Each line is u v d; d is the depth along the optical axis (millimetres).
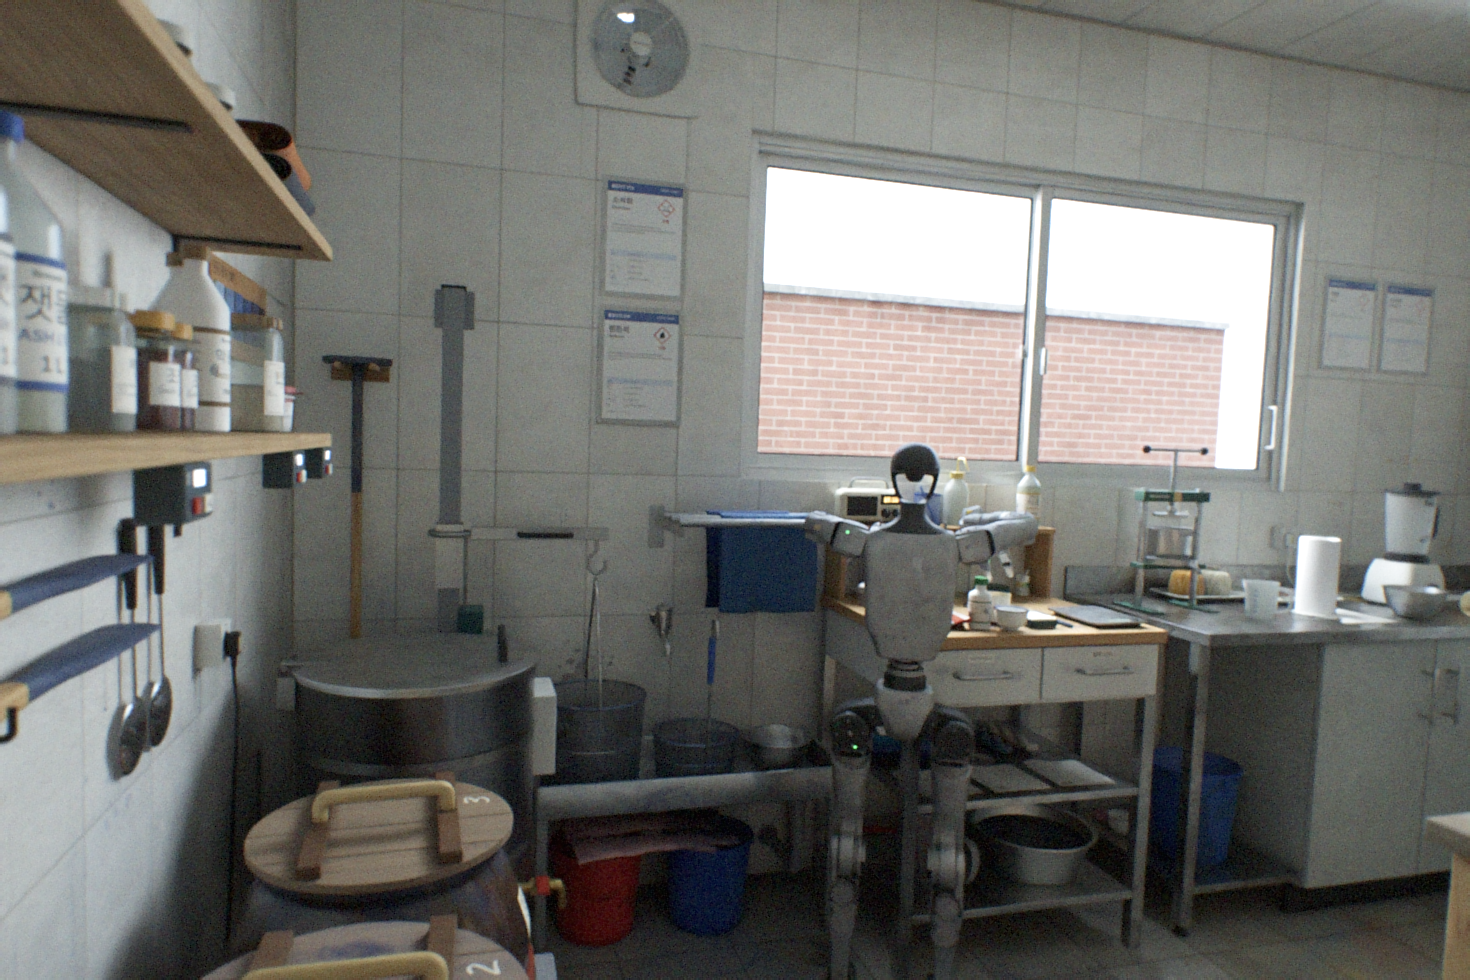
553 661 2555
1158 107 2964
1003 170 2855
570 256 2488
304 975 953
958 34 2754
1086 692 2329
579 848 2325
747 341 2668
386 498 2403
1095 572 3005
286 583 2337
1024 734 2816
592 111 2476
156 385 933
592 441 2540
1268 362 3204
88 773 1126
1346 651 2567
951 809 2095
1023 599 2785
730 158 2590
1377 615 2786
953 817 2101
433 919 1144
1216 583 2949
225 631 1592
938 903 2080
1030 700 2295
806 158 2727
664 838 2408
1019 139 2835
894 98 2712
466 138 2394
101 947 1176
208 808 1659
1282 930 2557
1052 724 3023
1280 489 3229
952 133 2772
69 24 662
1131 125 2941
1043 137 2857
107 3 626
